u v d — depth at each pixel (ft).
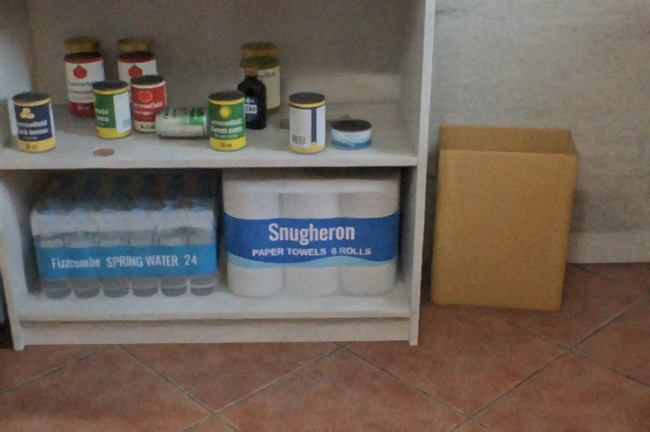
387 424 5.872
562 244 6.927
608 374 6.387
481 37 7.104
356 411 5.997
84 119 6.829
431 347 6.700
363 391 6.200
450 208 6.913
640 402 6.089
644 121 7.433
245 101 6.534
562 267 7.012
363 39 7.019
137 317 6.570
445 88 7.269
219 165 6.099
